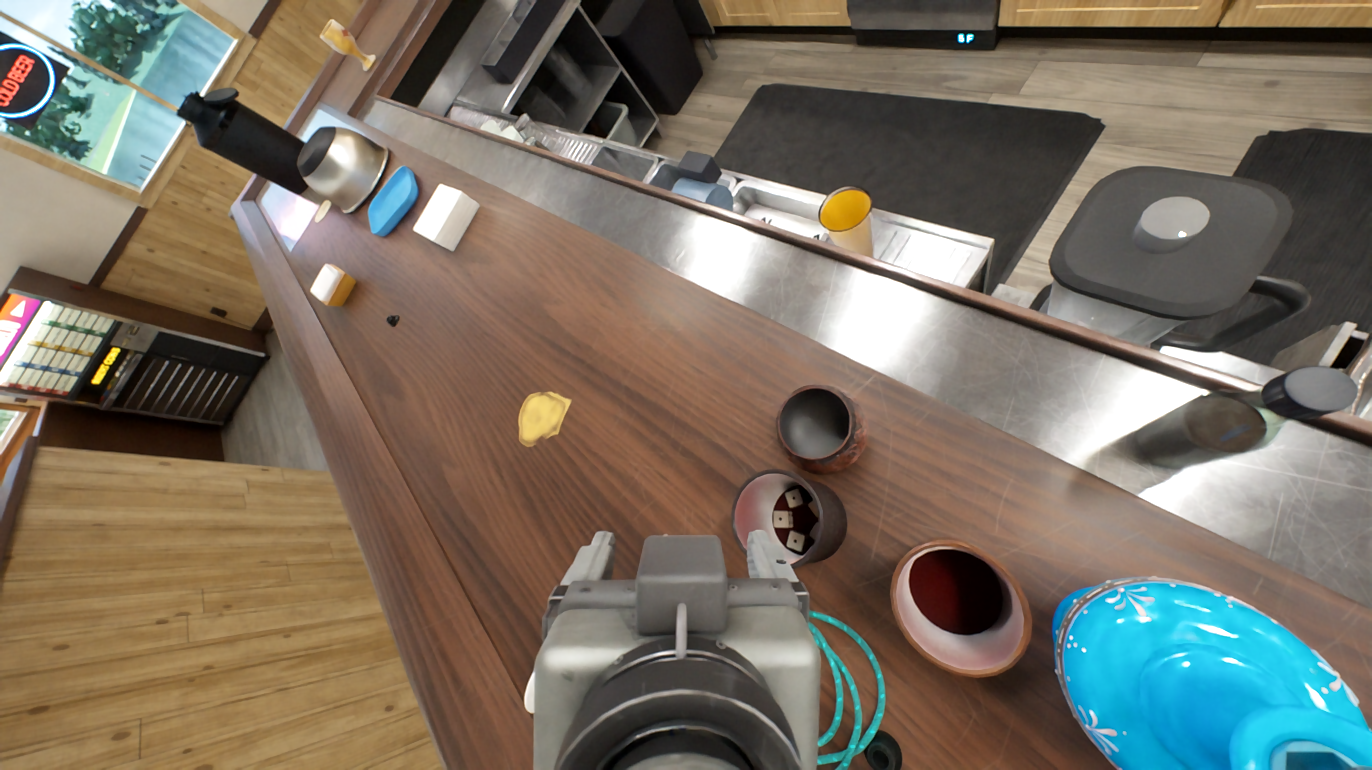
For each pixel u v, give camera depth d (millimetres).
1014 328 420
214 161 3861
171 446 3924
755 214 1069
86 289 3603
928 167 1631
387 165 1307
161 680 1487
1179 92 1323
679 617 136
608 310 658
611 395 603
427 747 1766
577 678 134
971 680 338
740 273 596
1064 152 1423
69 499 1828
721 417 511
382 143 1390
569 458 605
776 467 462
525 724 503
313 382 1013
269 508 2353
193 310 4186
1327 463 304
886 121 1779
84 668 1407
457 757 504
